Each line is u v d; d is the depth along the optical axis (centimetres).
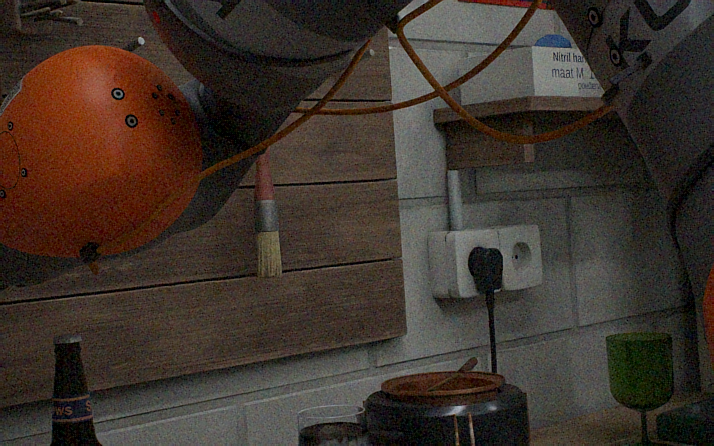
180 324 119.2
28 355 107.9
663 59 42.4
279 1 59.0
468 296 144.8
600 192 172.5
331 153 133.9
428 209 147.5
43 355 108.9
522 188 160.2
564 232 166.0
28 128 69.5
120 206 69.8
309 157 131.6
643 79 43.5
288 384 131.5
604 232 172.3
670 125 42.5
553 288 163.8
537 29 163.5
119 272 114.7
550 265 163.6
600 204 171.9
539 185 162.7
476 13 154.9
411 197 145.7
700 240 40.6
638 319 177.8
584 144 170.0
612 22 44.3
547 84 141.8
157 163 69.7
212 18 60.4
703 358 181.8
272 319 127.2
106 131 67.7
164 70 119.0
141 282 116.3
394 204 140.4
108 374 113.4
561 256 165.3
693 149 41.3
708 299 39.7
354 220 135.9
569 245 167.0
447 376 124.7
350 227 135.4
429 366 146.7
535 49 140.5
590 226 170.1
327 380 135.5
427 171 147.7
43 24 104.8
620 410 168.6
